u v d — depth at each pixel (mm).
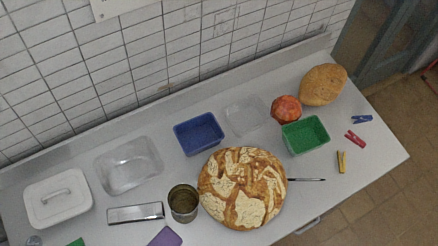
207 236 976
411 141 2147
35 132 918
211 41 992
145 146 1087
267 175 977
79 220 971
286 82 1227
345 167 1081
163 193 1024
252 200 936
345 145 1130
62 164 1043
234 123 1142
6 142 885
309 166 1089
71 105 909
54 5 642
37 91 802
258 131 1134
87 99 924
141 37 841
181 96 1088
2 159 932
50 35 694
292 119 1123
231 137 1118
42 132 934
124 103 1025
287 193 1046
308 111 1179
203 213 1005
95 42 777
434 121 2228
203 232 980
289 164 1089
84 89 886
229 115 1154
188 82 1106
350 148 1126
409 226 1894
